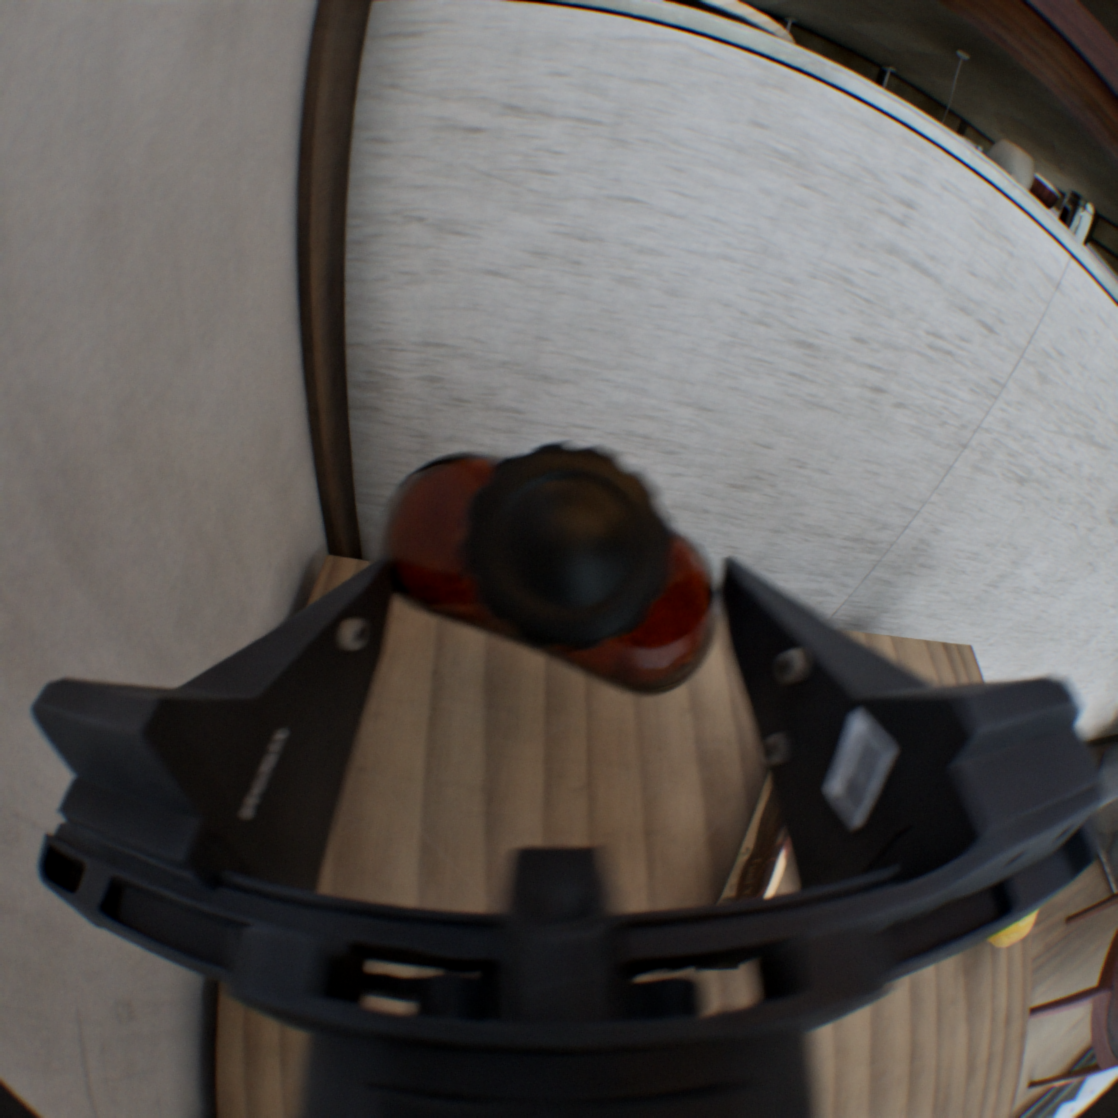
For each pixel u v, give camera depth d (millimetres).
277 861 74
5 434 90
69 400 119
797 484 455
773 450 430
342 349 364
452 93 234
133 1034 110
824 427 407
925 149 221
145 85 83
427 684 368
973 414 375
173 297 163
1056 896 859
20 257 73
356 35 185
